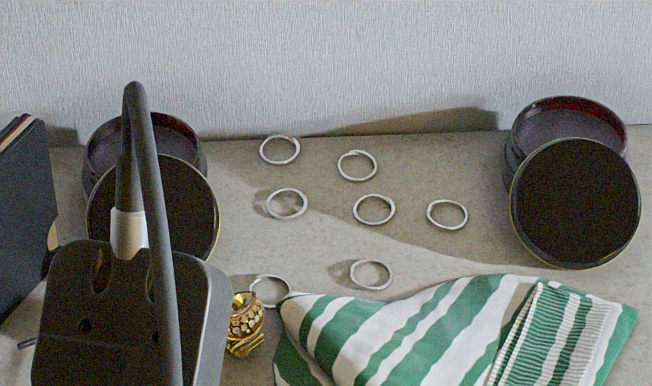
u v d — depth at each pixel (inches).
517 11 32.99
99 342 18.71
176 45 33.12
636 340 30.87
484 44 33.50
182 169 31.77
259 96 34.10
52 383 18.74
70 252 18.93
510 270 32.09
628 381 30.21
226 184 33.75
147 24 32.75
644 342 30.84
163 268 17.50
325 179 33.84
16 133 29.77
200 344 18.49
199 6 32.52
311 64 33.61
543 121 33.59
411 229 32.86
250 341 30.12
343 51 33.43
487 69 33.93
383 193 33.56
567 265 31.87
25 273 31.34
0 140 29.61
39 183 30.69
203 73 33.63
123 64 33.38
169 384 17.33
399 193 33.55
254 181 33.81
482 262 32.24
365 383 29.35
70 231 32.86
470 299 31.45
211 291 18.58
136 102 18.21
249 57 33.42
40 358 18.81
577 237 31.74
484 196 33.49
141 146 17.99
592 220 31.79
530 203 31.83
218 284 18.90
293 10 32.70
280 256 32.37
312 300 30.53
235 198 33.48
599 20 33.24
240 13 32.68
